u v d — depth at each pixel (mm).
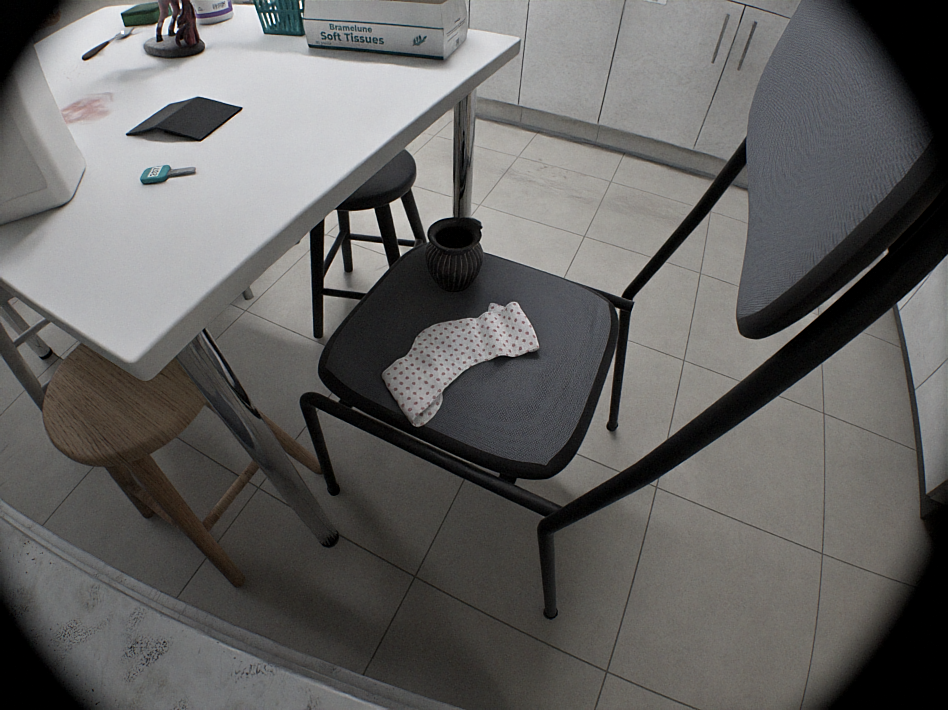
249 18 804
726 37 1411
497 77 1893
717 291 1402
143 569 862
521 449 572
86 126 522
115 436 568
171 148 473
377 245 1513
